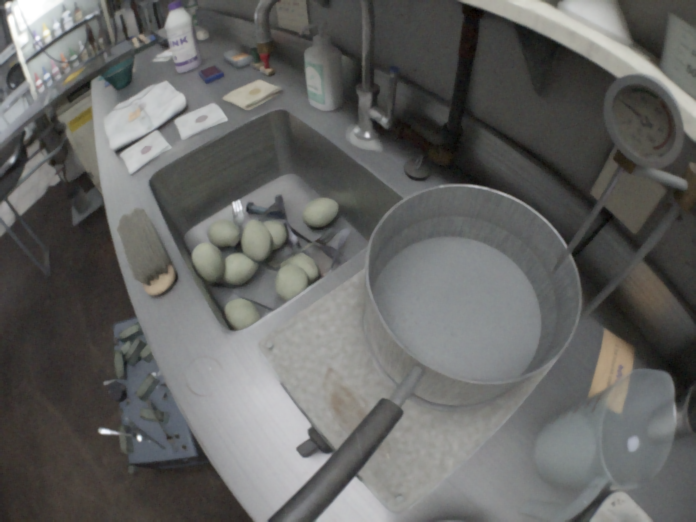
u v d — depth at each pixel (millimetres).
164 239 489
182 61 814
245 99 688
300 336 328
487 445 323
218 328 409
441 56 466
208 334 404
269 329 409
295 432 340
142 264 412
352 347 322
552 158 416
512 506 276
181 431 895
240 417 347
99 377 1200
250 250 611
